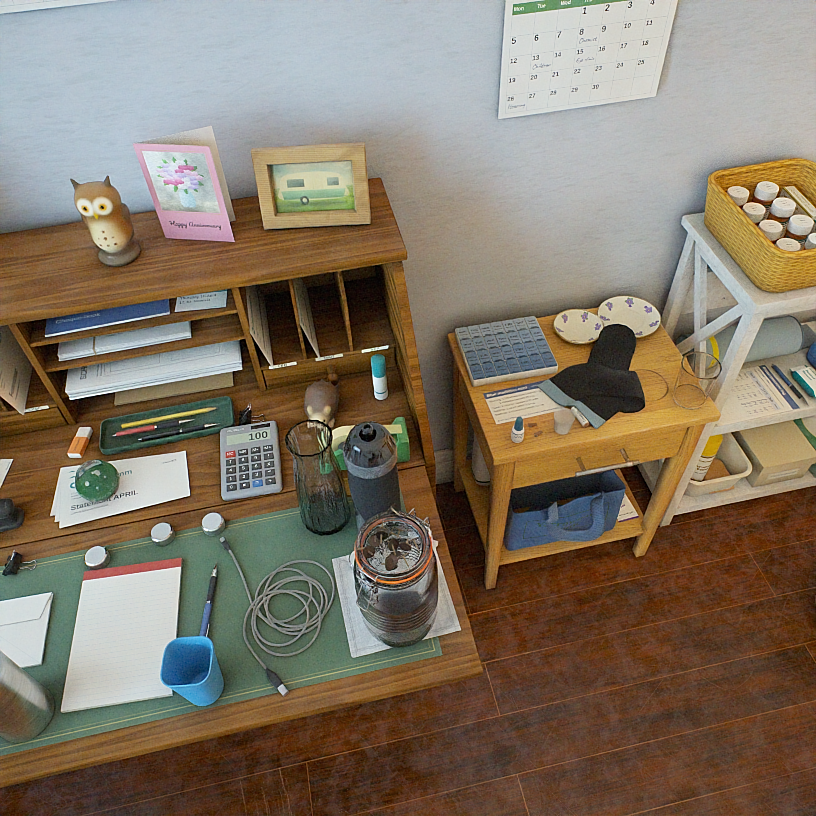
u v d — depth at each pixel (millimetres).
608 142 1376
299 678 989
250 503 1181
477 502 1898
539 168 1386
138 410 1325
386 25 1132
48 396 1272
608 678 1702
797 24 1278
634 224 1540
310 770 1595
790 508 1989
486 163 1353
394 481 1020
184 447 1263
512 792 1551
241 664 1005
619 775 1565
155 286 1118
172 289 1112
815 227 1399
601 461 1513
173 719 960
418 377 1200
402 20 1131
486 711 1663
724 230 1415
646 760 1583
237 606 1062
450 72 1209
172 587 1079
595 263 1600
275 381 1333
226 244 1183
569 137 1350
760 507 1994
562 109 1295
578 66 1241
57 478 1229
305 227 1206
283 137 1232
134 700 974
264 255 1159
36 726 940
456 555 1932
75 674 998
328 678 987
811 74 1360
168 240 1196
